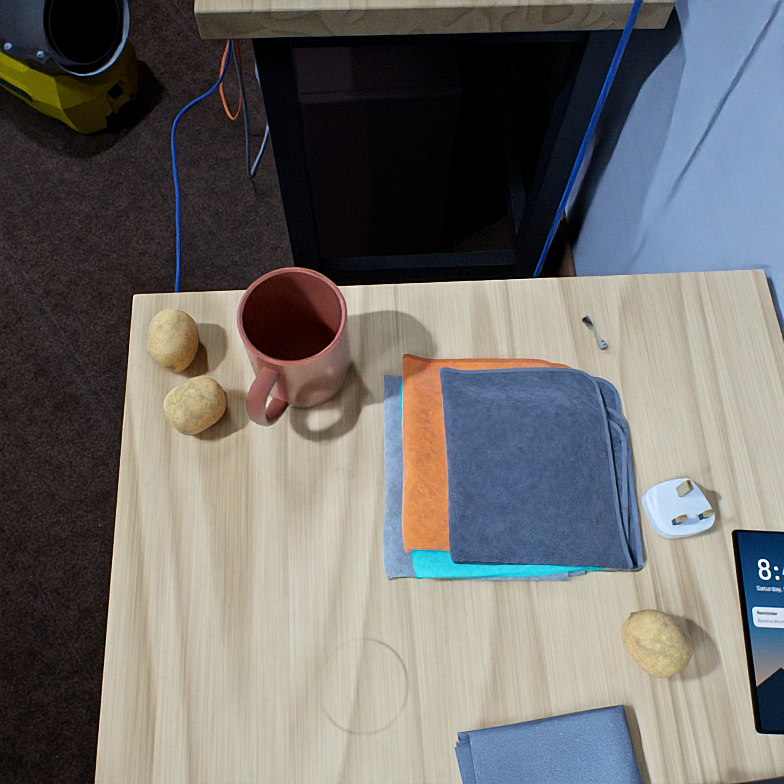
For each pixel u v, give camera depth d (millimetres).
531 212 1234
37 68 1529
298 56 1191
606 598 588
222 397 606
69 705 1246
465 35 902
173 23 1809
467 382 632
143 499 606
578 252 1345
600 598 588
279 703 553
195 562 589
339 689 558
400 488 603
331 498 611
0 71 1593
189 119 1704
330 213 1420
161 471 615
